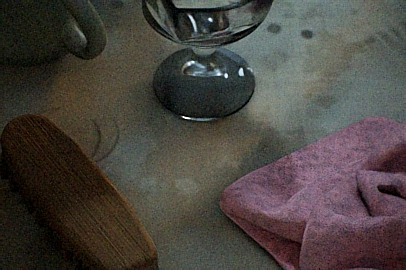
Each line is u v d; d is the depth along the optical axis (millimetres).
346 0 791
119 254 594
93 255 595
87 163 637
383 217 599
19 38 730
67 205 617
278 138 704
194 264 639
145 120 713
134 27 772
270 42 761
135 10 784
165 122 712
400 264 614
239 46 759
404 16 780
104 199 620
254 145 700
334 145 696
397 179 622
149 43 761
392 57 752
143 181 680
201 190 676
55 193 622
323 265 599
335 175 658
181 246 648
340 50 756
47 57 745
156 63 748
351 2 790
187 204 668
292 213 632
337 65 746
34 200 625
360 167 648
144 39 764
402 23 775
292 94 728
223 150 697
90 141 702
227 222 659
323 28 771
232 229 656
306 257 605
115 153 695
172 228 656
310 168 683
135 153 695
